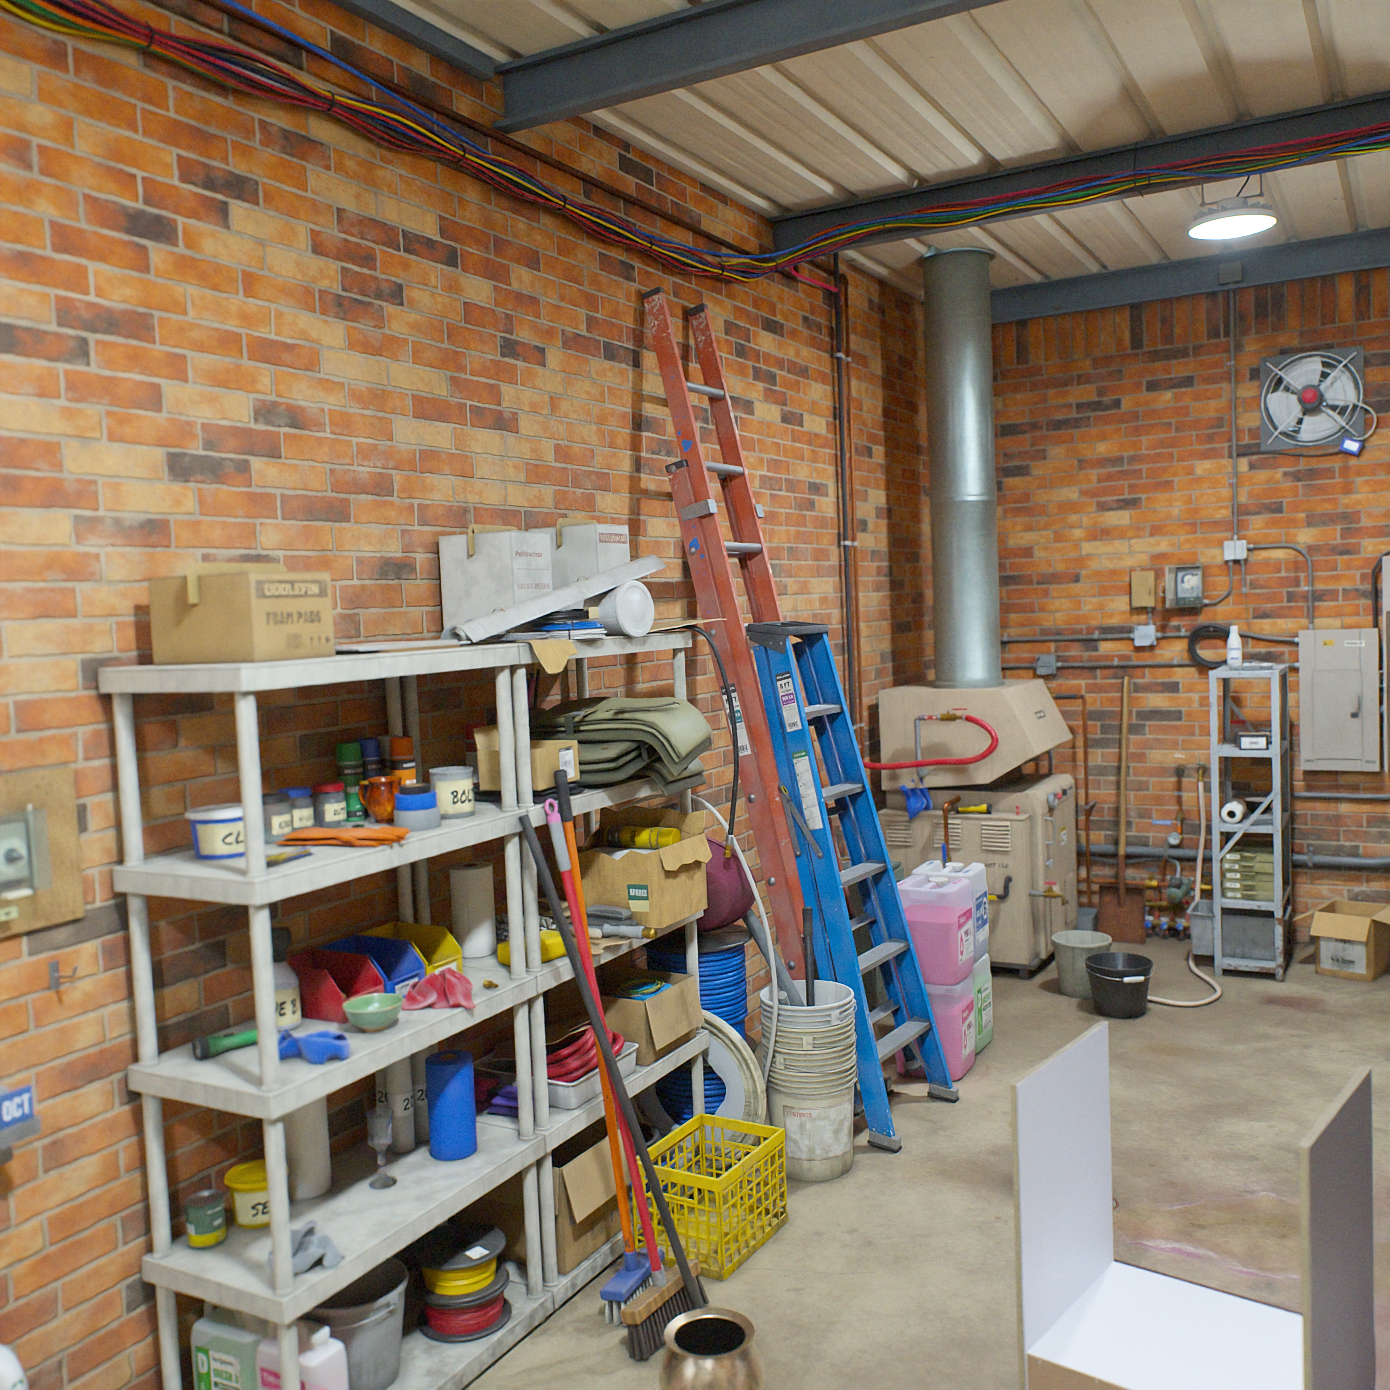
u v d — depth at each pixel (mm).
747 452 5528
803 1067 4208
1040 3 3741
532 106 4028
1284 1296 3441
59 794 2718
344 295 3468
